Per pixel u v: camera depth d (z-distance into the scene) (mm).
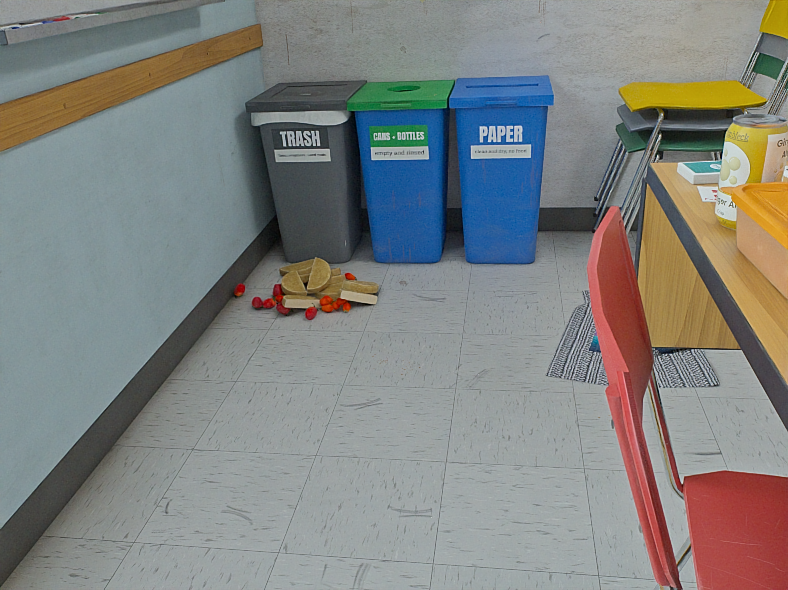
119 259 1798
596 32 2586
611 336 521
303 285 2447
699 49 2561
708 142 2341
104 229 1729
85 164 1648
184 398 1952
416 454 1680
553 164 2813
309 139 2522
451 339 2164
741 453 1620
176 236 2104
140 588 1364
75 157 1610
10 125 1375
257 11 2726
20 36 1292
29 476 1470
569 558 1372
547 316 2264
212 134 2348
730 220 833
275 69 2811
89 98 1632
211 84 2334
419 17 2652
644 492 485
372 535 1455
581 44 2611
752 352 623
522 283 2493
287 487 1601
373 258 2771
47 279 1518
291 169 2585
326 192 2607
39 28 1344
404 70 2741
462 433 1743
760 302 675
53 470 1541
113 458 1730
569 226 2907
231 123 2506
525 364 2013
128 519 1536
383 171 2546
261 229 2825
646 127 2290
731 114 2300
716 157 2693
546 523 1458
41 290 1499
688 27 2536
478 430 1751
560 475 1587
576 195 2852
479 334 2183
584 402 1832
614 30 2575
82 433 1651
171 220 2071
